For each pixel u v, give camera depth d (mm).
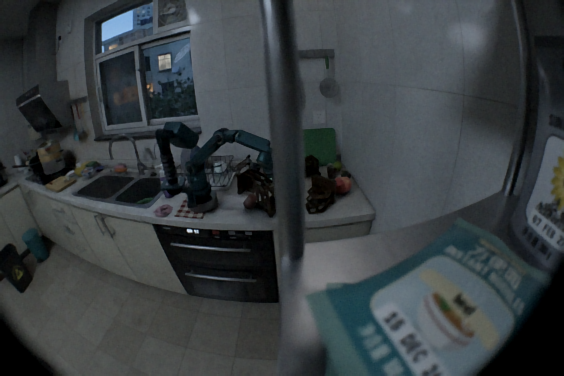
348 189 902
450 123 336
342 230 802
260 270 891
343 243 183
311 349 81
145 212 864
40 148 1063
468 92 270
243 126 1314
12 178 1044
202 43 1202
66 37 1219
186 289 1002
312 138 1276
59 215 1002
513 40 130
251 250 1417
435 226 166
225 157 1374
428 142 425
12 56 1116
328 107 1250
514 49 133
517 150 136
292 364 71
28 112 1117
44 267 871
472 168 264
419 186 460
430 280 66
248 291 1052
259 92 1256
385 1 524
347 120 1139
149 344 635
